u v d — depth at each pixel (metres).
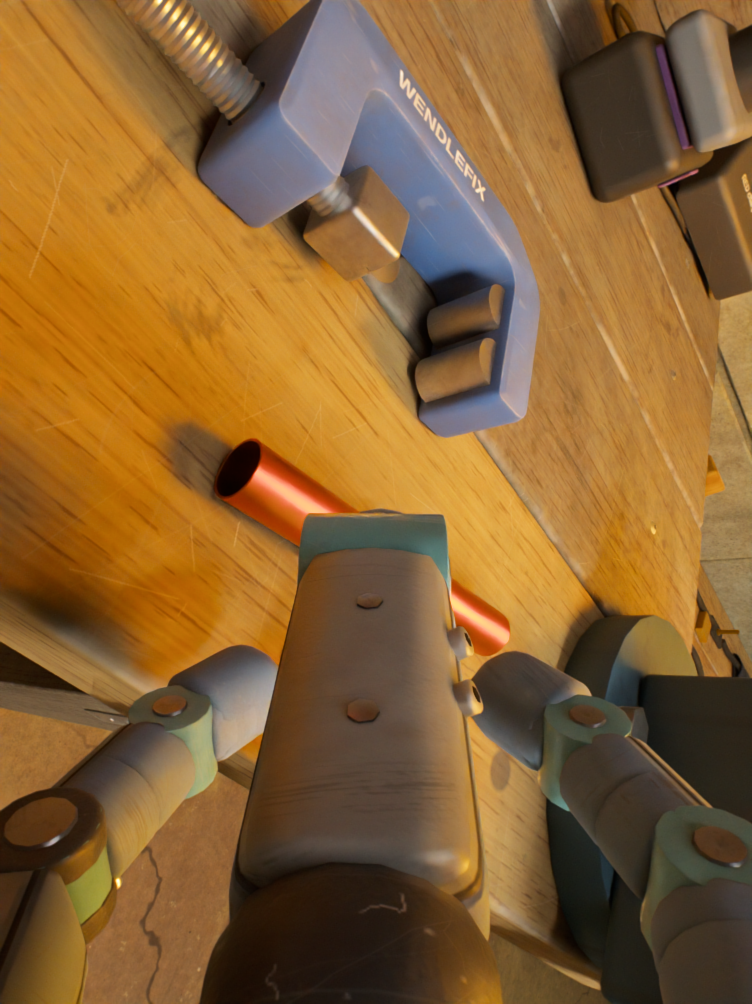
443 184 0.193
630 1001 0.211
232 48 0.177
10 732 0.938
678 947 0.071
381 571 0.059
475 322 0.211
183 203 0.158
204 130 0.166
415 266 0.225
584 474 0.313
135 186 0.149
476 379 0.200
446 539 0.066
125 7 0.136
